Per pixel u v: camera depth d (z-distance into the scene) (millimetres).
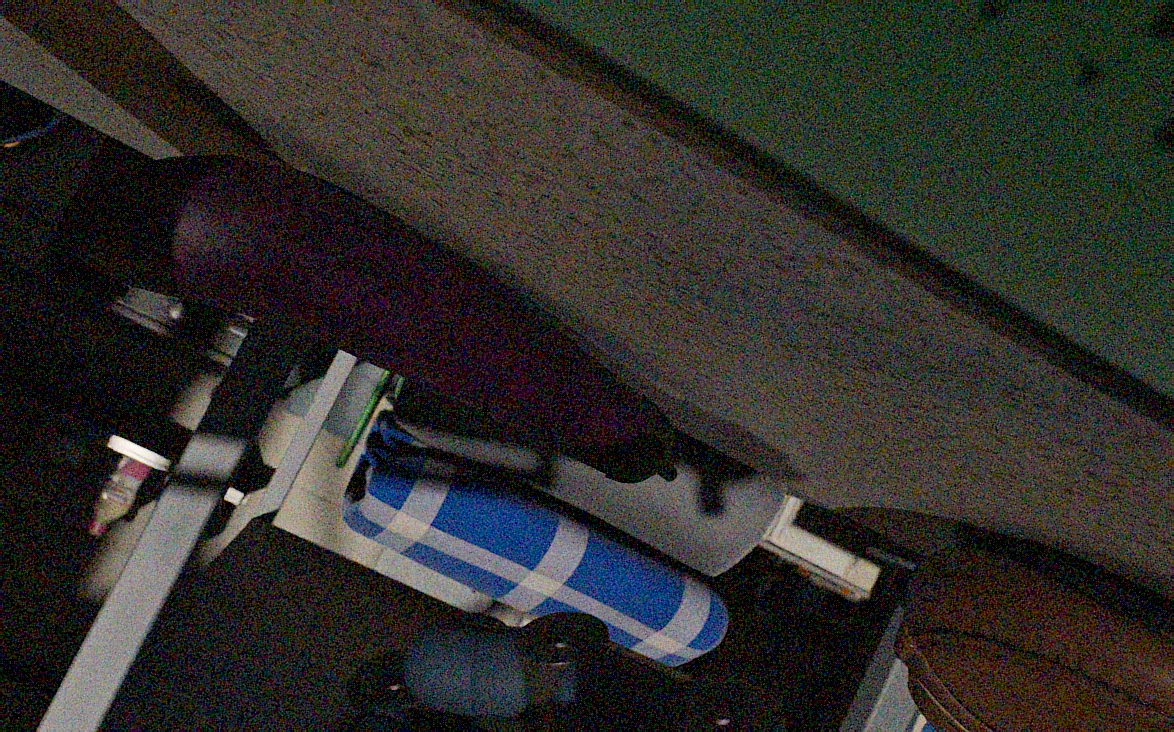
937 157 78
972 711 341
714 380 299
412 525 667
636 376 395
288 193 251
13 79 450
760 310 182
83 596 2930
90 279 2361
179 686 729
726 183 124
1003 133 70
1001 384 152
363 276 260
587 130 130
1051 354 127
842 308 154
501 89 131
